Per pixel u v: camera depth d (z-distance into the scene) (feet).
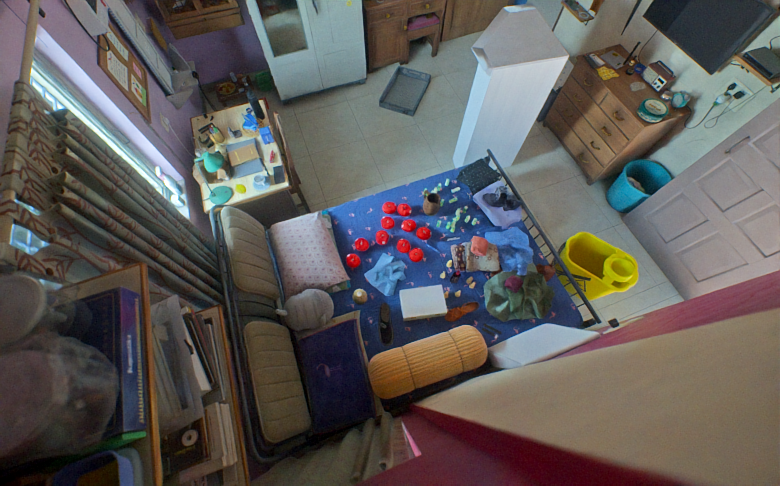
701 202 7.770
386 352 6.497
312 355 6.512
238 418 3.958
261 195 7.863
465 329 6.585
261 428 5.133
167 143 7.577
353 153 11.183
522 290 7.327
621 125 8.841
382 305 7.311
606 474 0.710
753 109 7.309
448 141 11.398
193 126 8.761
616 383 1.323
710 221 7.720
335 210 8.465
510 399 2.023
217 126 8.759
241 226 6.913
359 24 10.441
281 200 8.484
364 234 8.184
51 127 3.659
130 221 4.233
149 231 4.622
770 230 6.732
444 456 2.002
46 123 3.646
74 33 5.360
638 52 9.203
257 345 5.717
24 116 3.336
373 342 7.078
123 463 2.236
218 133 8.265
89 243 3.717
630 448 0.709
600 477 0.737
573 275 8.205
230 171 8.050
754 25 6.681
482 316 7.310
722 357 1.081
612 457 0.702
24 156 3.181
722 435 0.608
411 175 10.788
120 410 2.349
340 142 11.390
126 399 2.411
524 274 7.398
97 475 2.246
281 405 5.512
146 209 4.846
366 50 12.178
